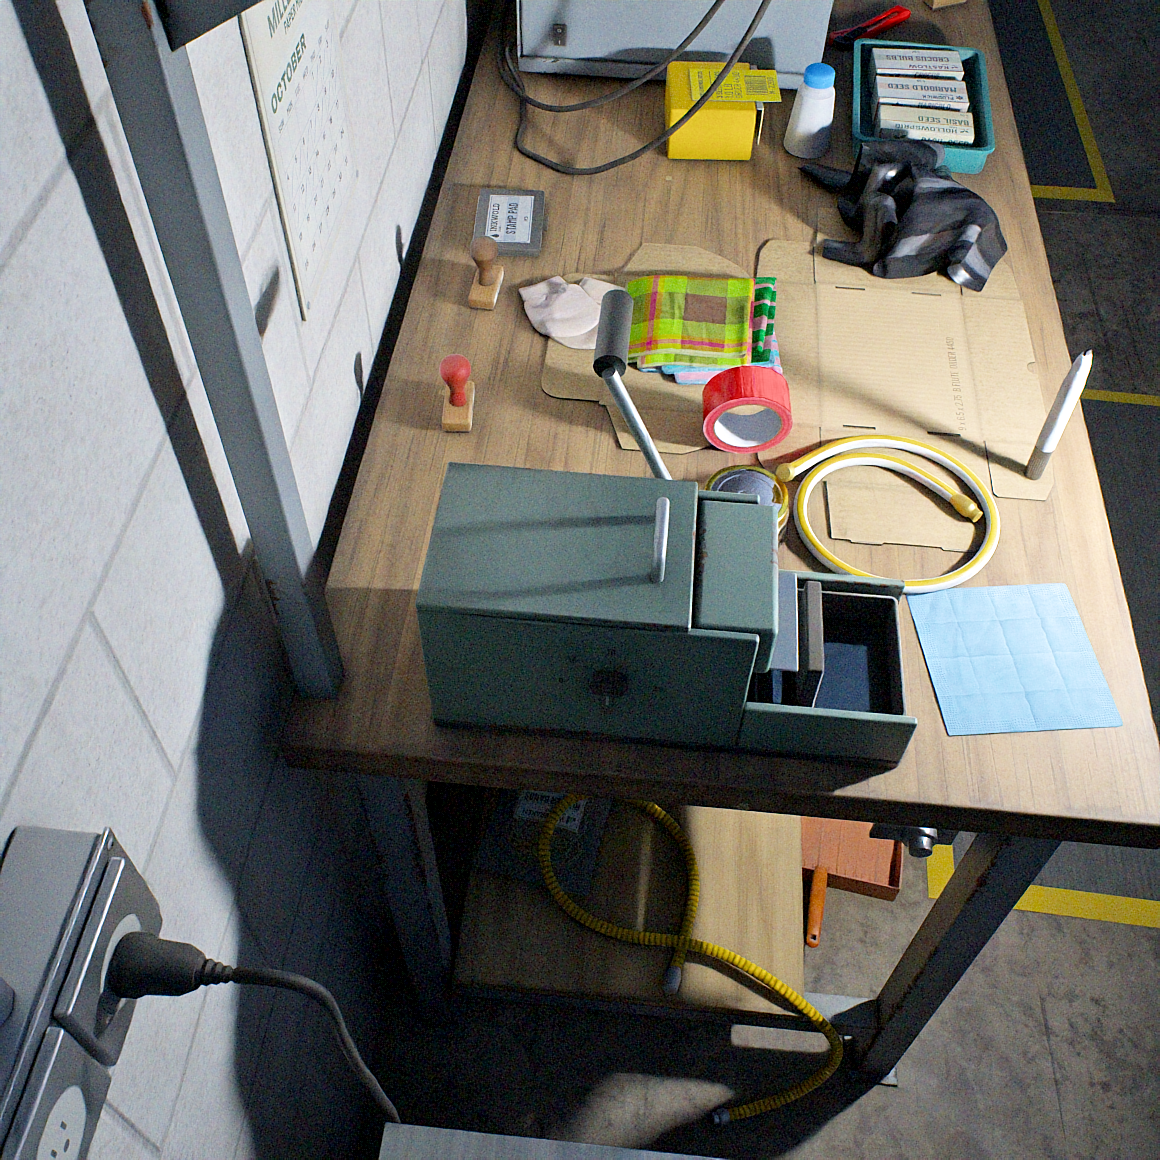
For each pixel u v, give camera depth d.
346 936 1.458
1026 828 1.018
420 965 1.538
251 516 0.866
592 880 1.675
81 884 0.613
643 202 1.524
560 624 0.905
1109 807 1.004
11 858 0.620
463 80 1.748
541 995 1.597
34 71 0.589
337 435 1.216
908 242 1.411
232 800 0.985
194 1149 0.965
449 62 1.631
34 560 0.630
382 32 1.257
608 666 0.941
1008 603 1.135
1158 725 2.069
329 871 1.342
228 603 0.935
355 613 1.116
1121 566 2.288
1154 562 2.295
